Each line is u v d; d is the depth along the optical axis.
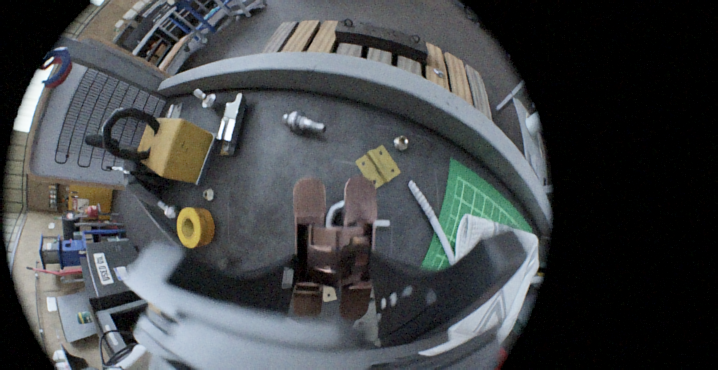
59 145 0.174
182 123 0.189
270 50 0.806
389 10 0.518
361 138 0.176
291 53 0.163
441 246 0.128
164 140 0.197
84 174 0.314
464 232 0.111
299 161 0.206
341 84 0.157
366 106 0.172
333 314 0.178
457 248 0.108
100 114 0.303
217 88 0.271
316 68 0.149
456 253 0.107
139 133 0.500
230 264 0.219
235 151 0.246
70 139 0.210
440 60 0.367
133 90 0.388
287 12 0.938
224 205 0.249
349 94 0.170
